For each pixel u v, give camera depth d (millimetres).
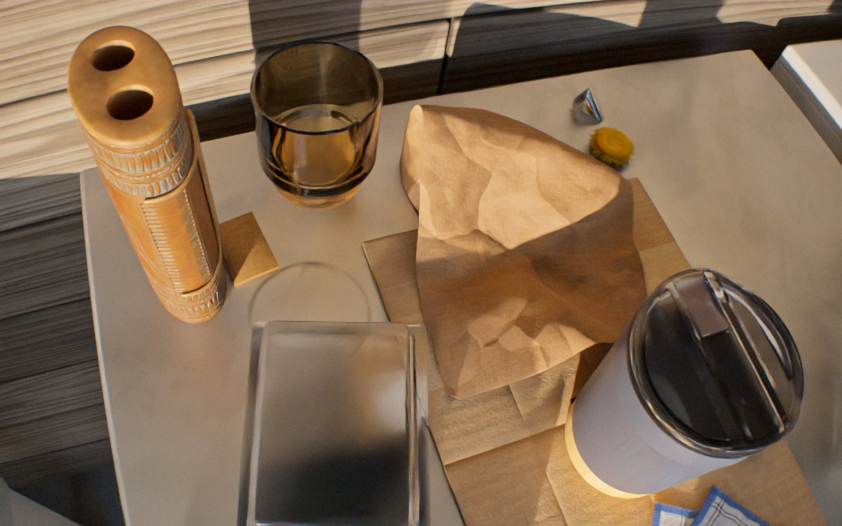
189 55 453
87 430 938
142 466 344
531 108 509
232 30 448
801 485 364
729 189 488
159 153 264
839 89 574
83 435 949
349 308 406
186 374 374
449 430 367
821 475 373
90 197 430
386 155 471
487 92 514
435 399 376
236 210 436
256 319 397
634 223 455
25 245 556
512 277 412
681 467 279
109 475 1143
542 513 347
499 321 389
